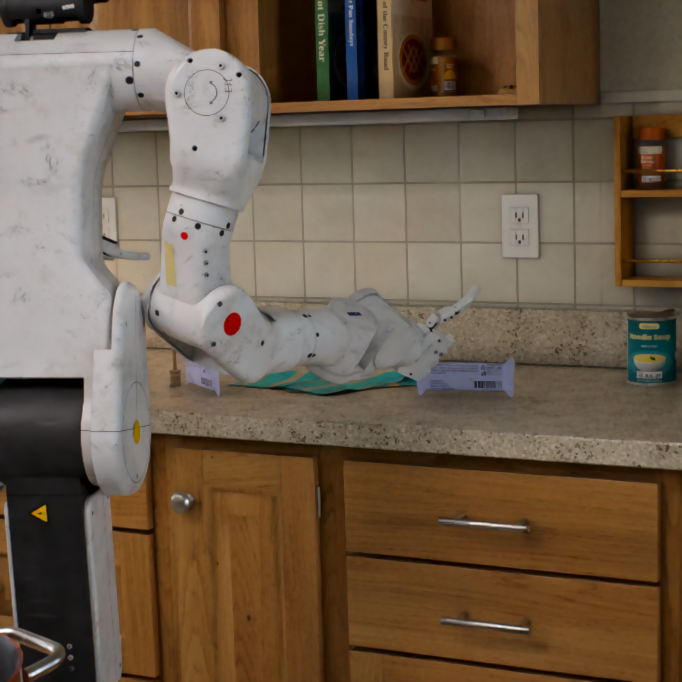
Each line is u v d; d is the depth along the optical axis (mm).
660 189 2730
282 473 2493
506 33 2865
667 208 2774
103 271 2043
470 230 2945
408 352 2350
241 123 1941
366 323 2252
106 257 2693
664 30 2744
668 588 2256
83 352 1990
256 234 3149
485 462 2358
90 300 1987
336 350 2225
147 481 2617
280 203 3116
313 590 2495
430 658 2429
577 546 2288
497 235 2922
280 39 2865
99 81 1982
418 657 2436
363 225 3042
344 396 2627
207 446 2574
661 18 2744
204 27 2776
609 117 2800
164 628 2658
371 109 2676
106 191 3295
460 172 2939
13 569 2042
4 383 2034
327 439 2415
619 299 2834
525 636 2342
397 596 2429
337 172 3052
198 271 1993
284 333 2128
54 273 1994
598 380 2713
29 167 1996
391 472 2407
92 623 2047
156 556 2646
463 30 2901
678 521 2237
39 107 1993
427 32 2837
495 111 2636
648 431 2257
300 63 2933
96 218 2054
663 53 2750
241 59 2774
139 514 2626
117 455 1964
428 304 3002
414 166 2979
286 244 3122
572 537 2289
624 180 2750
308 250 3102
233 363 2041
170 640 2656
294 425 2438
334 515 2484
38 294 1997
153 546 2638
